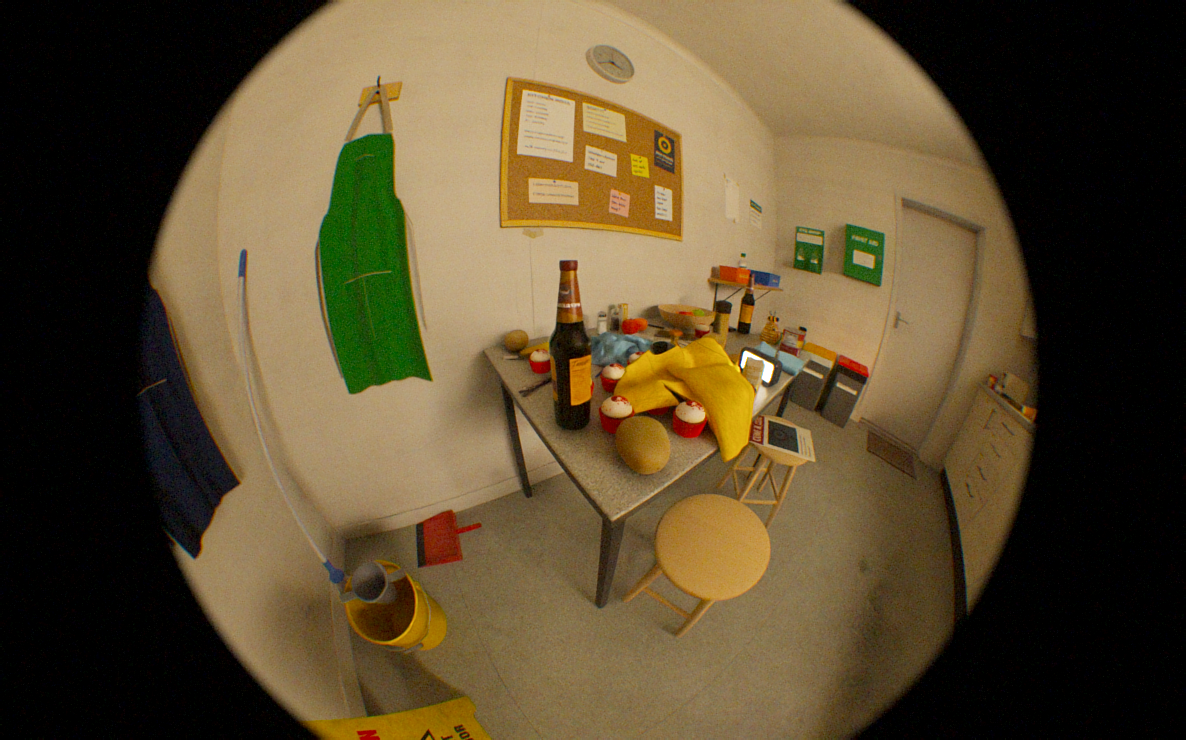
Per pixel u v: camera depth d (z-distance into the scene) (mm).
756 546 430
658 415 476
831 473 1037
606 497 307
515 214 703
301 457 508
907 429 981
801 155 1159
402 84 269
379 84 204
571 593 701
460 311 745
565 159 694
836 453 1175
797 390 1754
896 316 1008
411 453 802
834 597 405
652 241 1053
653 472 320
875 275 990
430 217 574
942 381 609
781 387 567
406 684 217
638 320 986
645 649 484
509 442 1040
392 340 623
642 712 255
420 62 241
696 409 398
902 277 853
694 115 853
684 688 316
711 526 511
